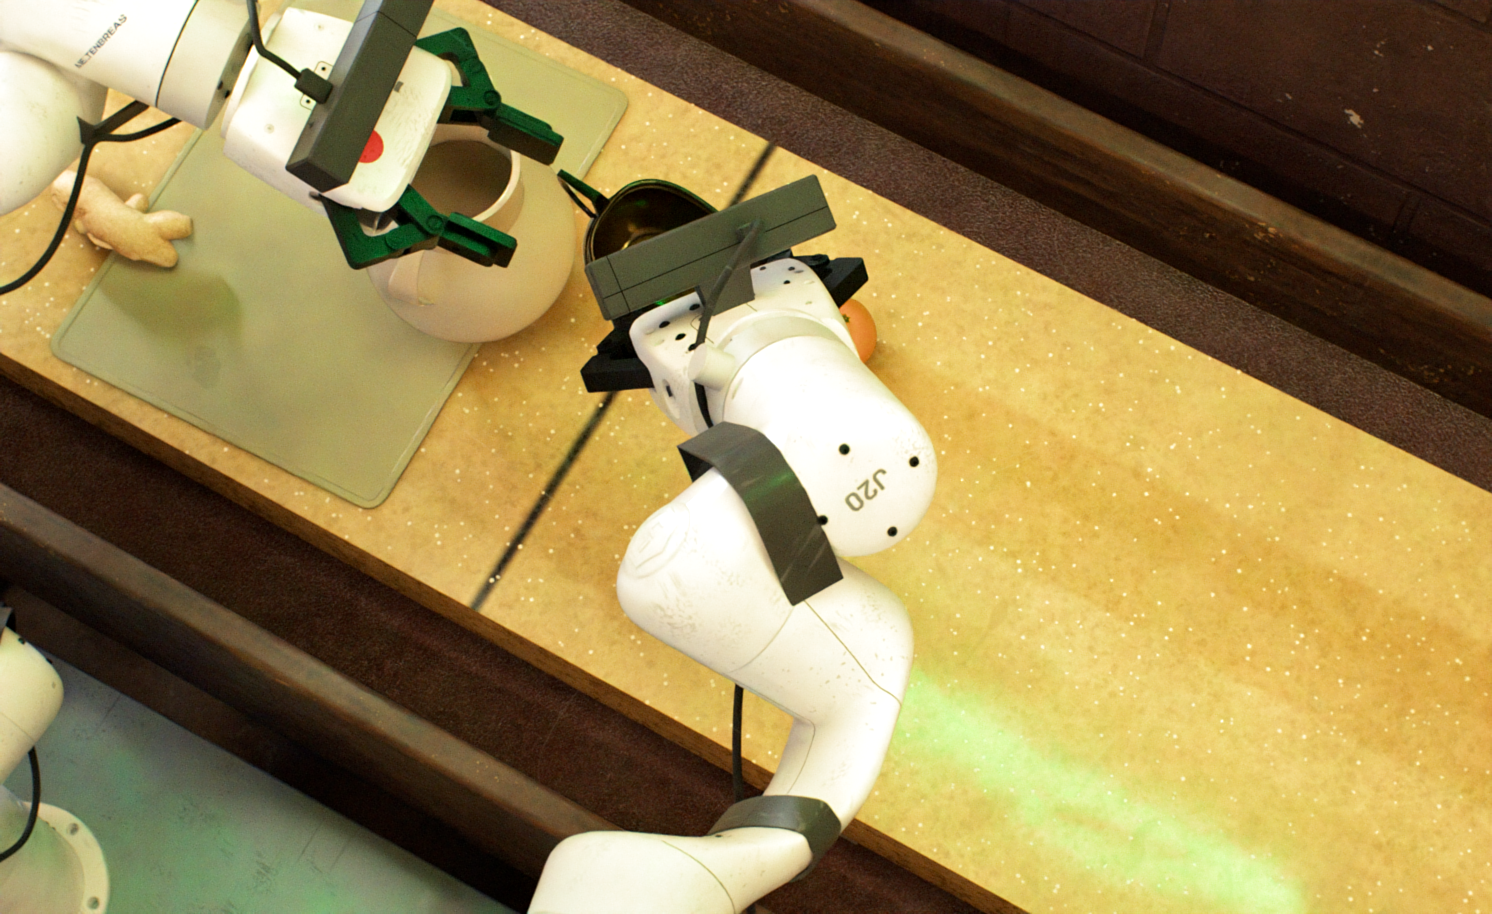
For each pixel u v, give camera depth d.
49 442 1.774
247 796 1.739
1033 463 1.681
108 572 1.613
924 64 1.753
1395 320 1.716
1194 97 1.753
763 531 1.094
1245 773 1.597
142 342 1.723
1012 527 1.664
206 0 1.339
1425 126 1.640
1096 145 1.726
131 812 1.736
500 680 1.701
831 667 1.128
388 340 1.721
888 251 1.744
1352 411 1.769
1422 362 1.746
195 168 1.775
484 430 1.696
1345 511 1.665
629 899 1.042
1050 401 1.699
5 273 1.747
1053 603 1.643
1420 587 1.644
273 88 1.346
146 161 1.780
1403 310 1.700
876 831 1.592
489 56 1.807
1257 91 1.706
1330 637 1.632
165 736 1.757
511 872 2.359
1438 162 1.667
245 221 1.758
